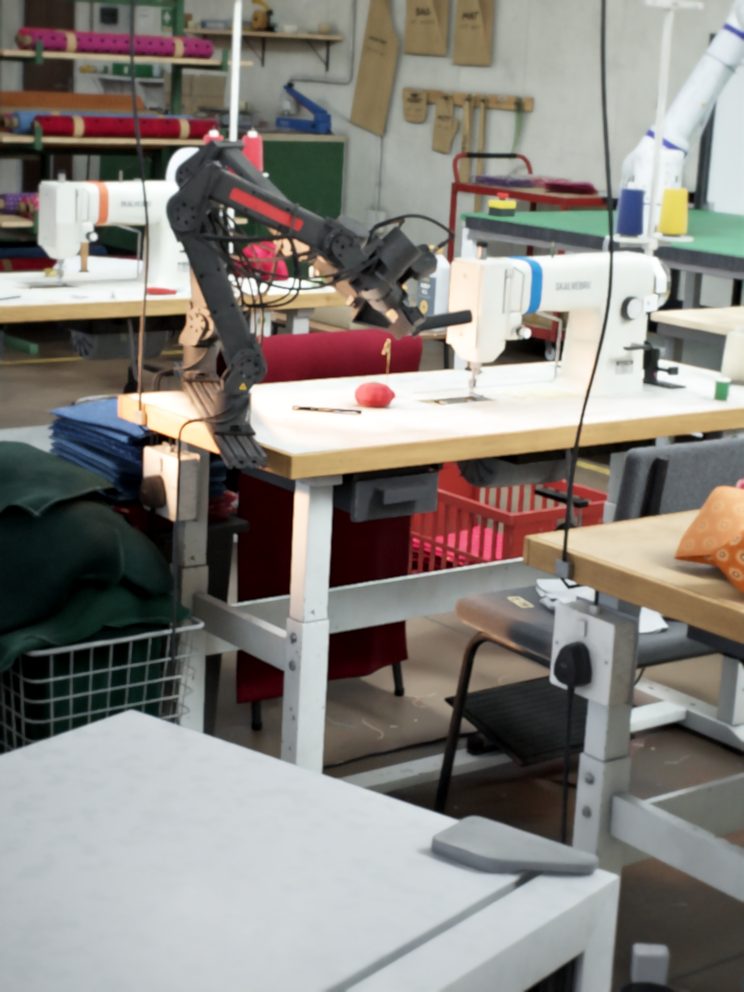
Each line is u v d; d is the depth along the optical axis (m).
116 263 5.878
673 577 2.386
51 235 4.730
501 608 3.242
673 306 8.360
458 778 3.681
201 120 8.573
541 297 3.537
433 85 10.040
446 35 9.870
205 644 3.543
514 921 1.177
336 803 1.345
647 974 2.892
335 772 3.677
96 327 4.799
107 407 3.720
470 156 9.174
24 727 3.150
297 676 3.169
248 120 10.464
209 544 3.646
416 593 3.843
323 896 1.196
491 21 9.581
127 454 3.504
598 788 2.603
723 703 3.919
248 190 2.922
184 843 1.264
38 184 13.716
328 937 1.142
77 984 1.069
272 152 10.390
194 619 3.208
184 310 4.728
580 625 2.529
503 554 4.691
